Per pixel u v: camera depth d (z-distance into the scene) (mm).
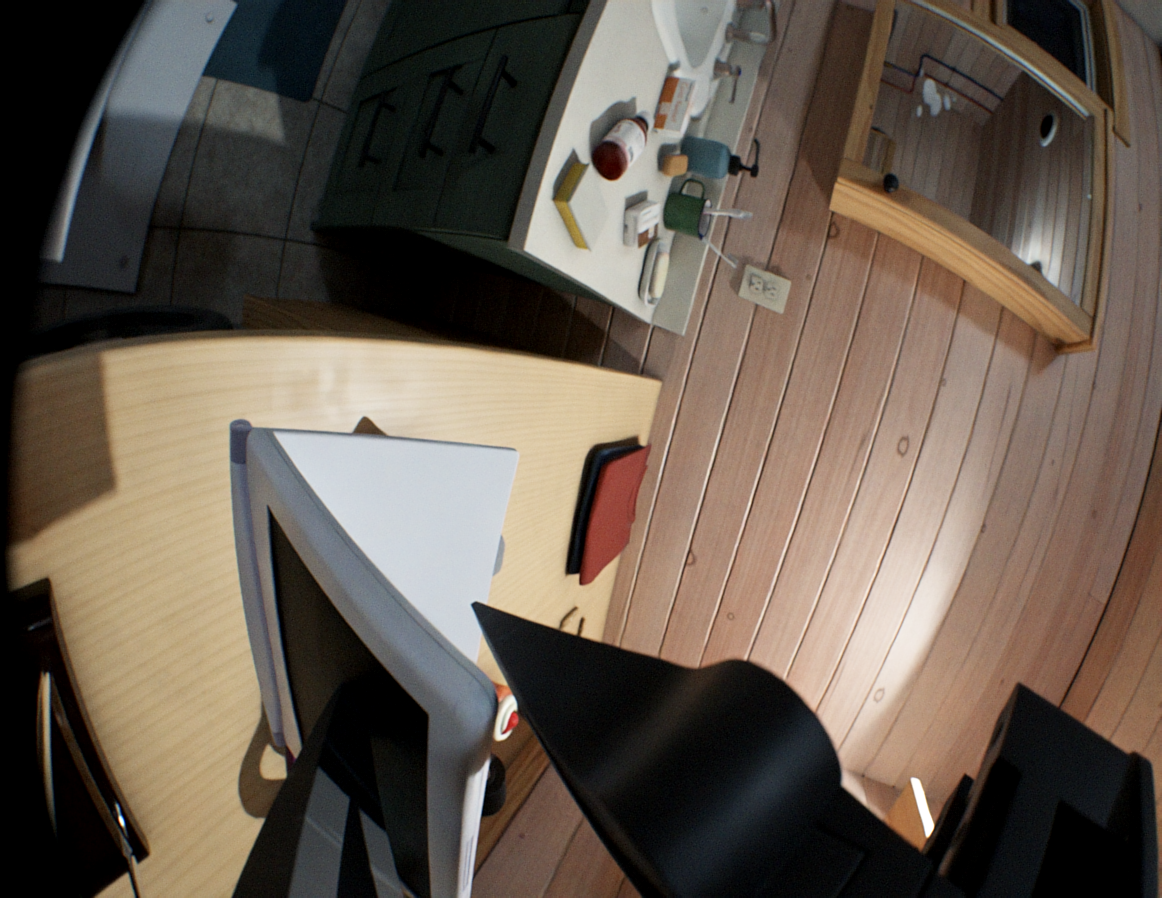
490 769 367
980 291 718
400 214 481
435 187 457
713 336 905
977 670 876
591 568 727
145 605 73
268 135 356
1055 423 714
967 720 910
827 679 988
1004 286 632
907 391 815
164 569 88
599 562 771
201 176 237
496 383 383
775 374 887
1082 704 719
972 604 854
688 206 739
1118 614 668
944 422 803
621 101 469
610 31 369
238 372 123
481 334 985
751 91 742
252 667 161
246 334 126
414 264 964
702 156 708
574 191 430
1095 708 662
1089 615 751
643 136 480
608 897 555
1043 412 721
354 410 223
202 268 330
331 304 683
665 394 959
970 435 793
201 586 117
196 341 90
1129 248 527
